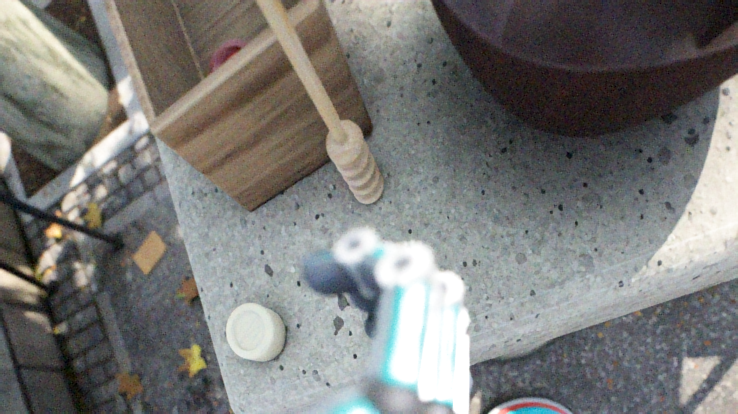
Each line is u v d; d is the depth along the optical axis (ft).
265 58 0.323
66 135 3.550
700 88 0.257
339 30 0.448
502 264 0.415
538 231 0.403
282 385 0.496
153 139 3.527
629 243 0.381
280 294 0.489
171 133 0.355
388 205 0.445
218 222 0.508
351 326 0.466
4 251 3.758
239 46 0.426
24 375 3.552
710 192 0.361
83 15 3.629
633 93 0.249
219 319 0.516
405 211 0.440
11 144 3.978
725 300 2.398
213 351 3.451
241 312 0.465
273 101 0.362
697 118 0.360
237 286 0.506
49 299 3.963
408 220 0.439
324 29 0.319
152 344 3.632
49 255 3.949
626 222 0.381
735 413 2.418
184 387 3.561
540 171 0.399
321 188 0.466
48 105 3.328
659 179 0.371
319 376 0.483
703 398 2.460
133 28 0.370
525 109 0.306
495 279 0.417
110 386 3.810
